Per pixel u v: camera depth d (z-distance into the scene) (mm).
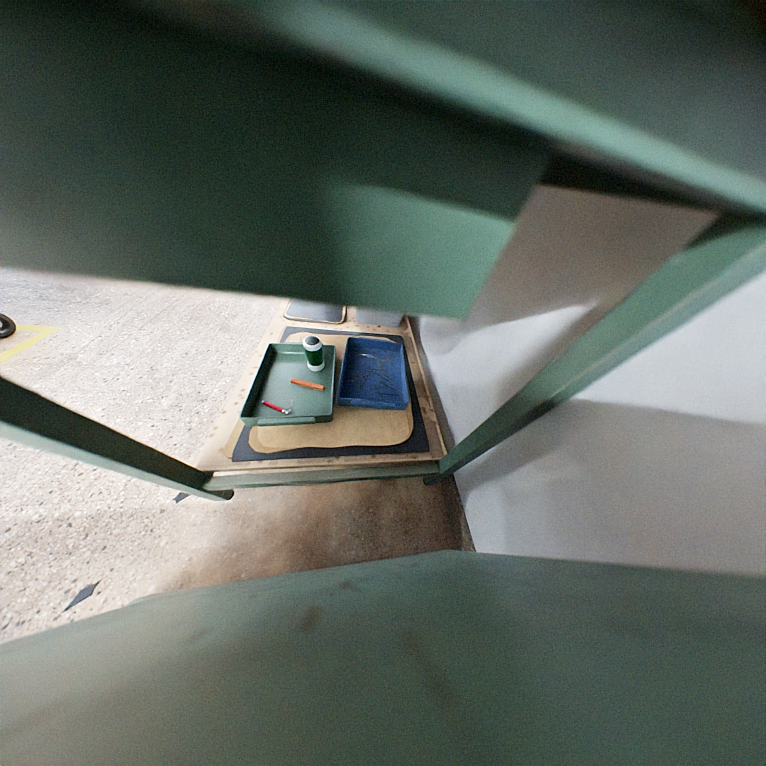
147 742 72
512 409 334
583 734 57
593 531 286
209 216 124
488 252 157
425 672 90
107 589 452
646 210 245
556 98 80
